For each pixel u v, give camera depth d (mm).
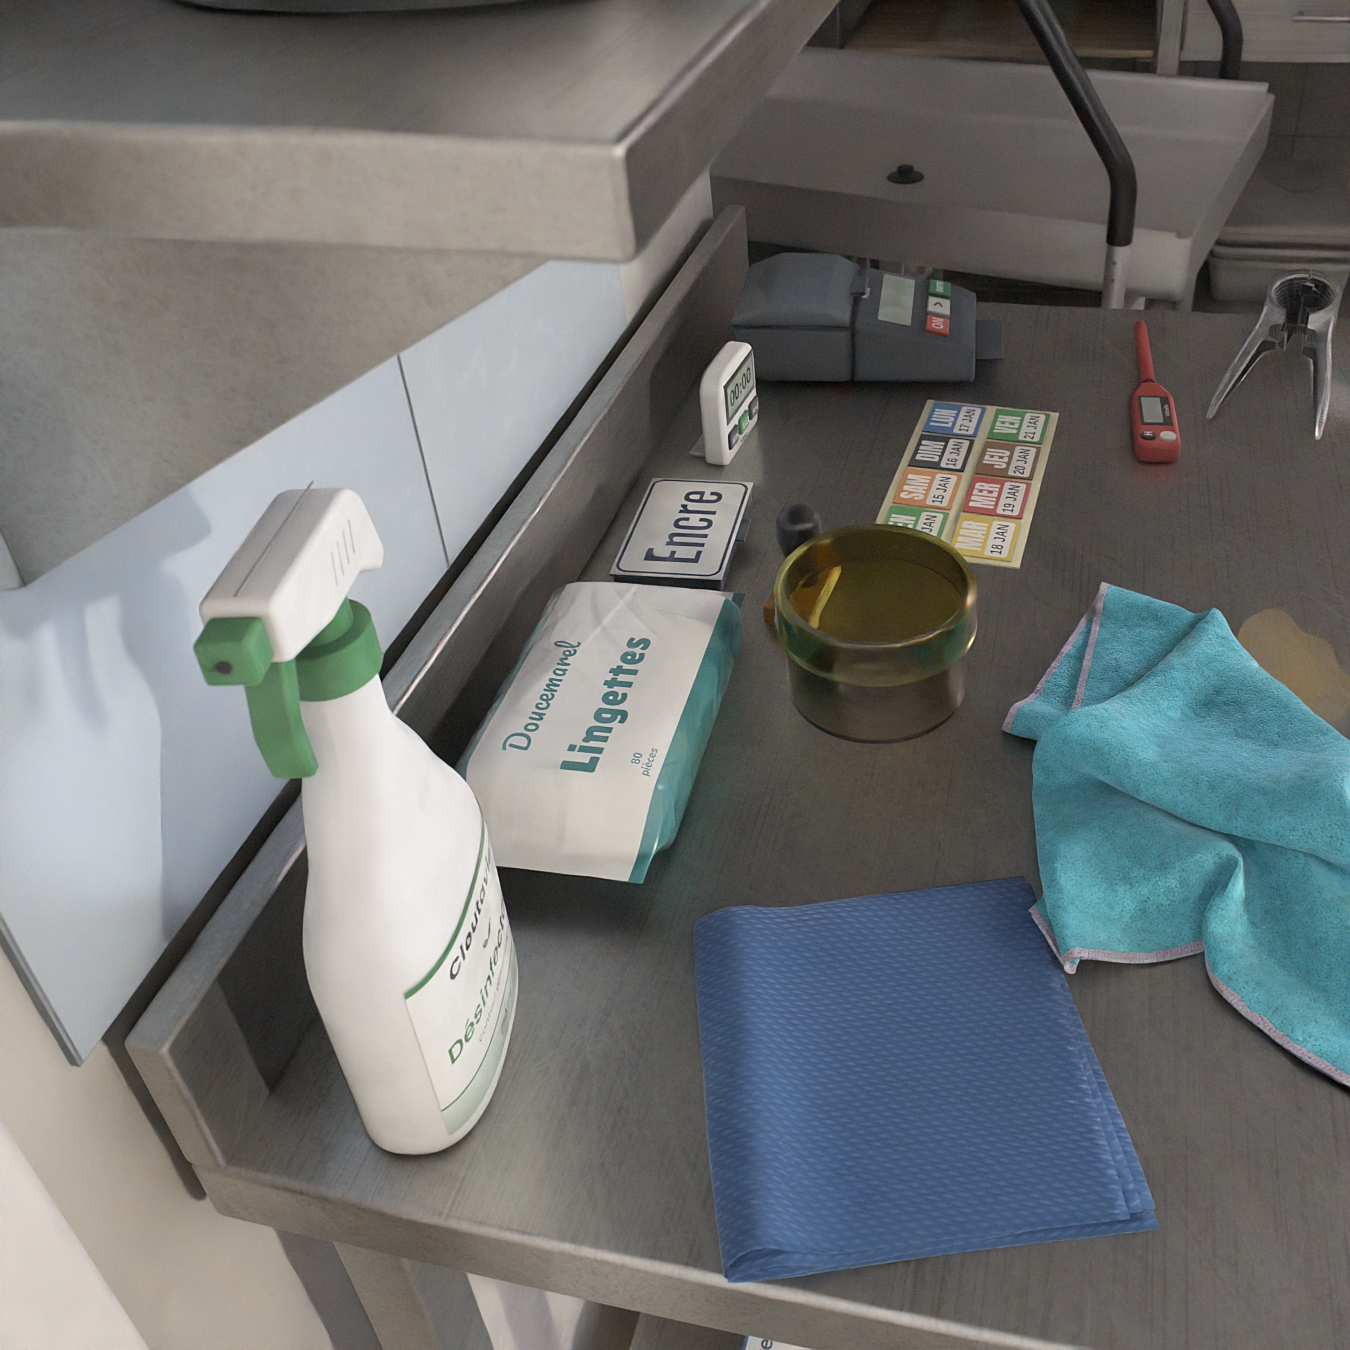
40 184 274
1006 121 2127
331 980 462
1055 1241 482
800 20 372
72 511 400
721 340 1110
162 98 277
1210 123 1995
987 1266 476
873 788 672
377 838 457
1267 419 961
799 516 759
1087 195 1850
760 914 596
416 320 334
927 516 871
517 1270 506
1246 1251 476
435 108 263
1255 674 704
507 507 790
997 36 2570
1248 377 1015
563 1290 507
